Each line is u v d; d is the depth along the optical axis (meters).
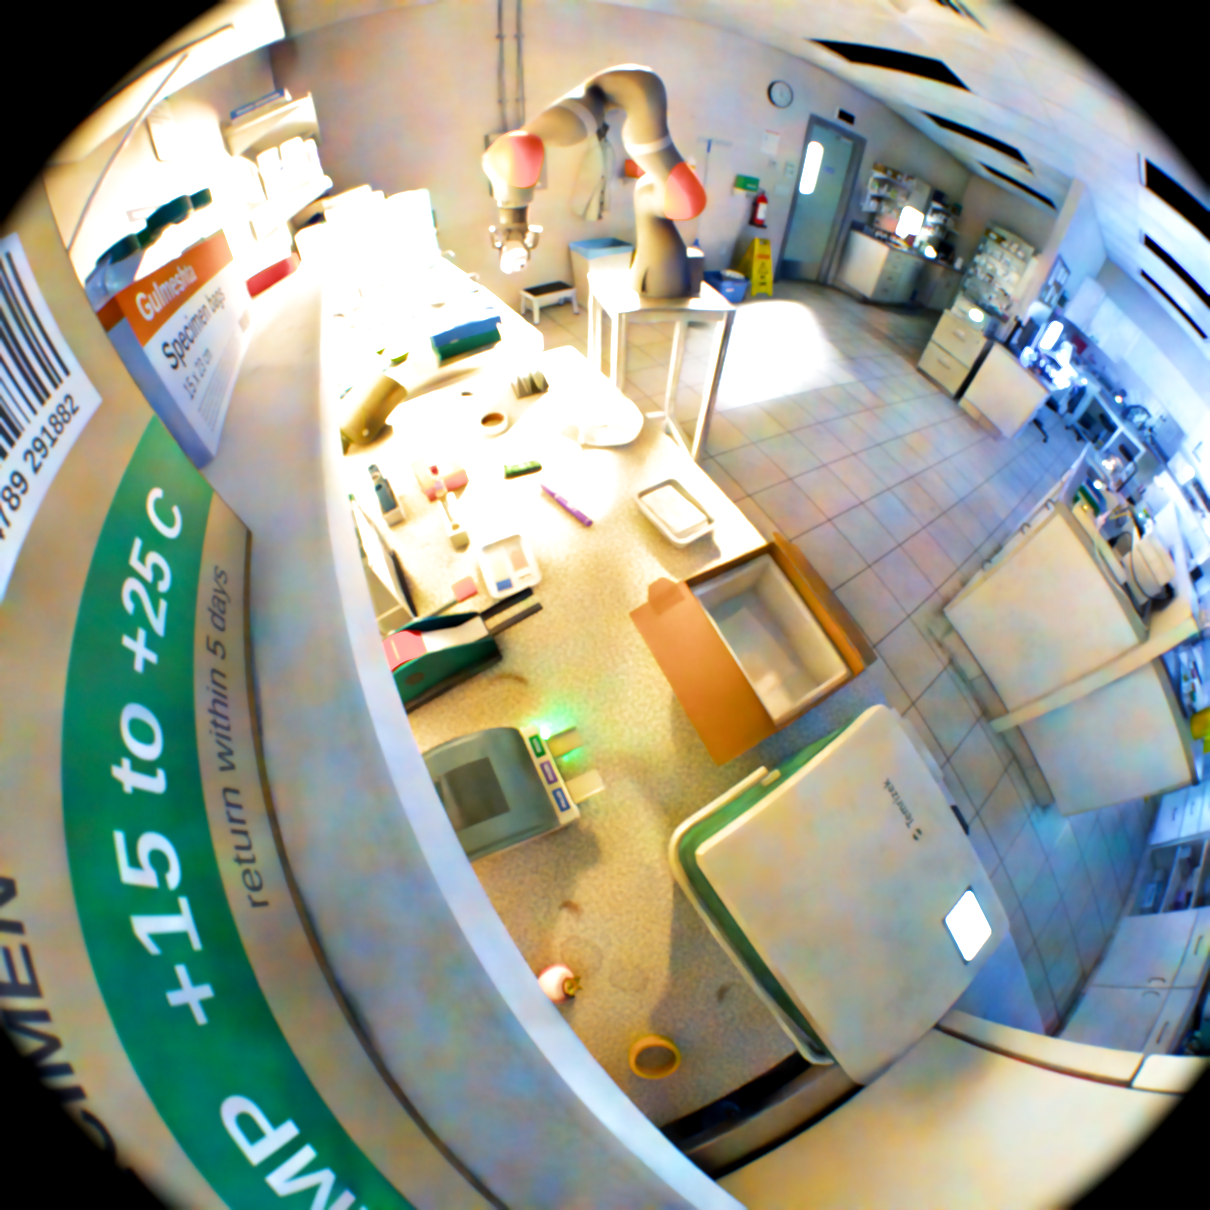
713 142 1.868
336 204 0.893
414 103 0.943
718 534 0.693
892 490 2.003
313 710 0.062
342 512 0.095
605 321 2.703
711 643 0.482
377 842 0.054
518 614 0.559
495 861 0.463
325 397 0.114
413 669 0.478
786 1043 0.348
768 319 2.931
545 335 2.577
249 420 0.104
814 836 0.298
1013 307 1.822
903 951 0.244
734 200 2.479
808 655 0.555
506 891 0.447
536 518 0.696
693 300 1.134
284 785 0.056
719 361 1.325
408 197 0.954
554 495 0.705
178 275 0.061
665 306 1.093
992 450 2.401
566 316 2.742
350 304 1.068
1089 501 0.841
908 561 1.780
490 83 1.006
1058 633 0.996
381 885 0.051
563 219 2.213
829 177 2.410
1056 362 2.347
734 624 0.597
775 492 1.916
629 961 0.412
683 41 0.913
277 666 0.066
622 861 0.471
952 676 1.513
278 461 0.092
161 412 0.068
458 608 0.616
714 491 0.738
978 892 0.260
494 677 0.571
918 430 2.339
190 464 0.054
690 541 0.649
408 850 0.054
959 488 2.095
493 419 0.817
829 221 2.983
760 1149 0.234
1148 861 0.817
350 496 0.675
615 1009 0.381
